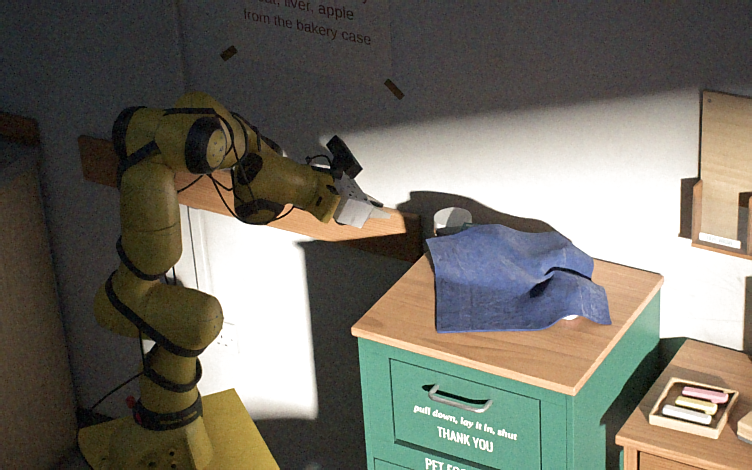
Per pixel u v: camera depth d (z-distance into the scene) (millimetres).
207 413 3953
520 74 3987
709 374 3964
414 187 4274
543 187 4095
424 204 4283
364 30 4134
